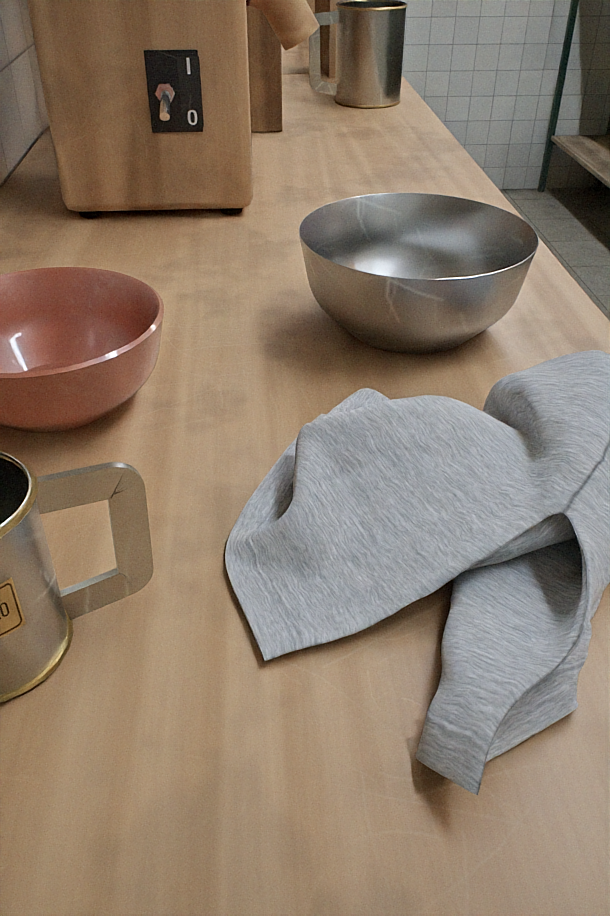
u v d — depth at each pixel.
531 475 0.388
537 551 0.382
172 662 0.346
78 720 0.322
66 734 0.317
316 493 0.394
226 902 0.265
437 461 0.405
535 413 0.411
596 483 0.367
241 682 0.337
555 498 0.363
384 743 0.314
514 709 0.317
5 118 0.907
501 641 0.325
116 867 0.274
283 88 1.297
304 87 1.303
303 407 0.513
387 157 0.976
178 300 0.643
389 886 0.269
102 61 0.705
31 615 0.318
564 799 0.295
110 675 0.340
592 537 0.350
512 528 0.361
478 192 0.868
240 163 0.766
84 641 0.355
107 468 0.323
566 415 0.394
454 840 0.282
